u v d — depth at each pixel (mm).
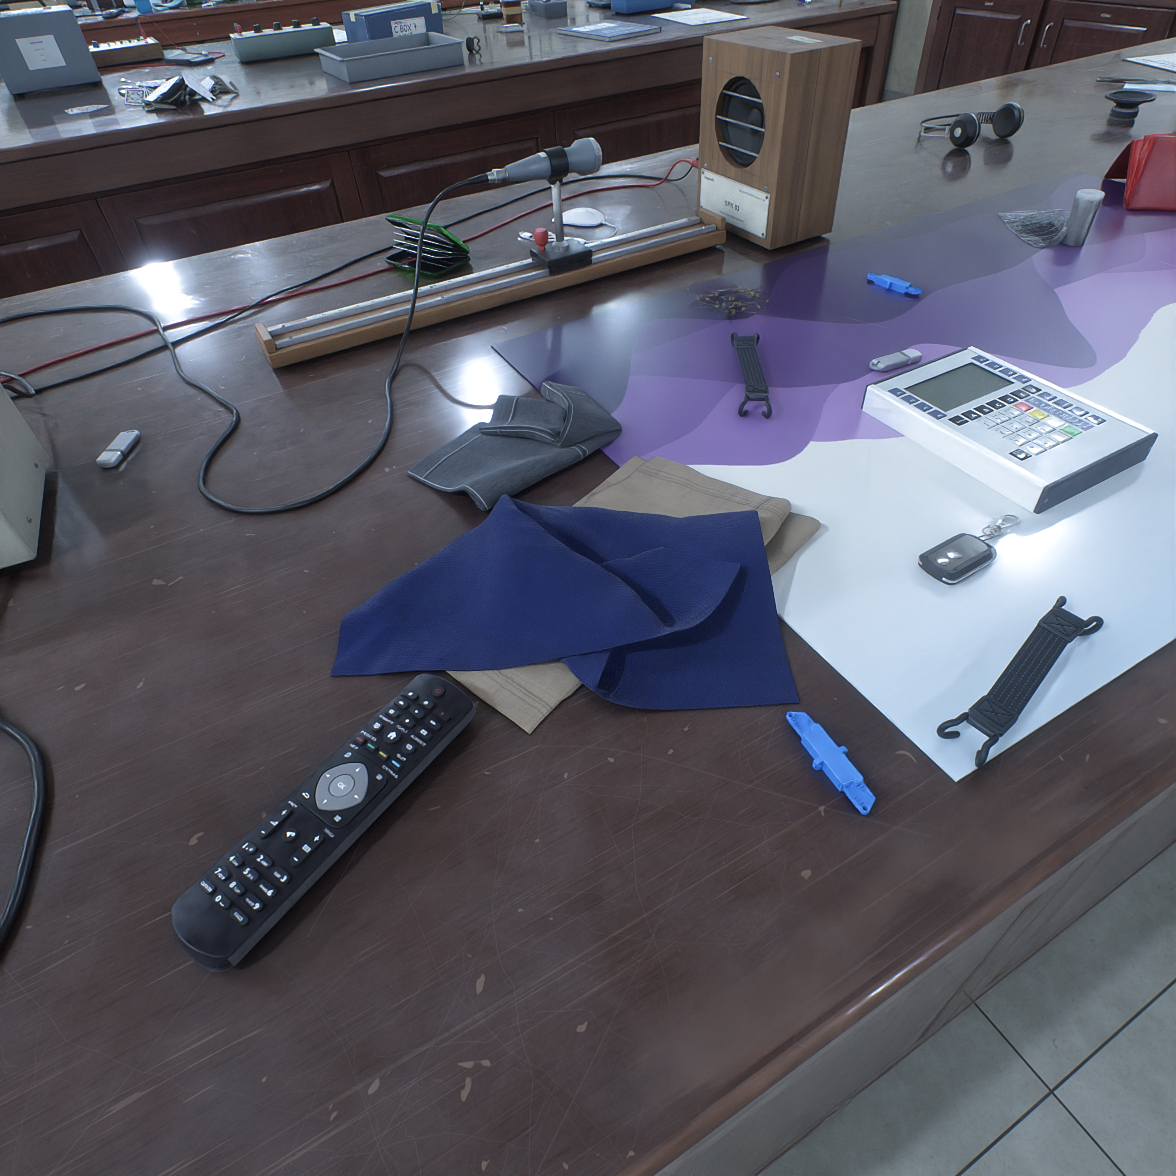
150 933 392
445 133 2137
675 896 392
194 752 473
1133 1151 1004
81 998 371
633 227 1114
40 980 378
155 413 786
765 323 859
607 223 1123
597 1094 331
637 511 618
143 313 970
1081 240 966
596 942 378
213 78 1969
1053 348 784
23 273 1847
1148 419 681
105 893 409
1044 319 831
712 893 392
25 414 799
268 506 658
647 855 409
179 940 373
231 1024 359
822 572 559
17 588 596
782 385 757
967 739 449
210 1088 340
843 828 415
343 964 376
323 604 565
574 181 1288
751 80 925
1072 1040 1099
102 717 497
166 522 648
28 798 455
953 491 620
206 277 1056
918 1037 927
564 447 682
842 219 1093
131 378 846
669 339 843
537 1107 329
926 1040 1028
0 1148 328
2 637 557
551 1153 317
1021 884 390
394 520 634
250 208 2006
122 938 391
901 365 768
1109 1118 1031
